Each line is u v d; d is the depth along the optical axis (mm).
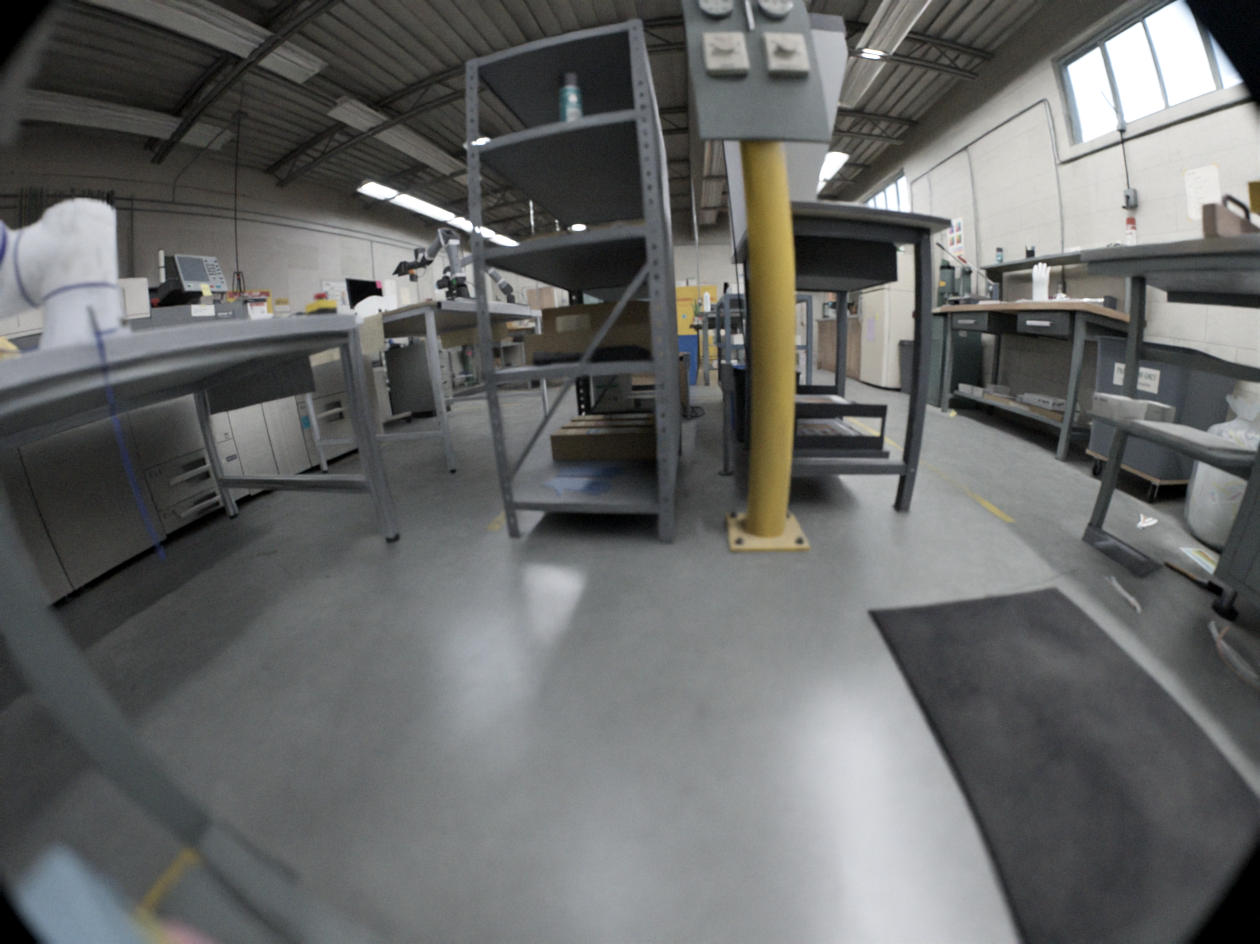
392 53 1815
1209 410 563
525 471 1818
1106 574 596
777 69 589
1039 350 1956
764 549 1011
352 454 2514
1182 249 260
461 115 2967
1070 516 906
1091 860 143
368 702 577
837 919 234
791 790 408
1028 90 1169
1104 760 241
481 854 349
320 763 439
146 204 1585
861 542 995
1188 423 627
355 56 1676
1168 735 195
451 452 1846
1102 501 749
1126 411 577
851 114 2845
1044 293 1437
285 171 2915
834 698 542
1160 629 369
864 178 4305
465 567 1035
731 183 1408
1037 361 1997
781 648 675
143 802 138
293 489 1227
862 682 559
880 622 682
